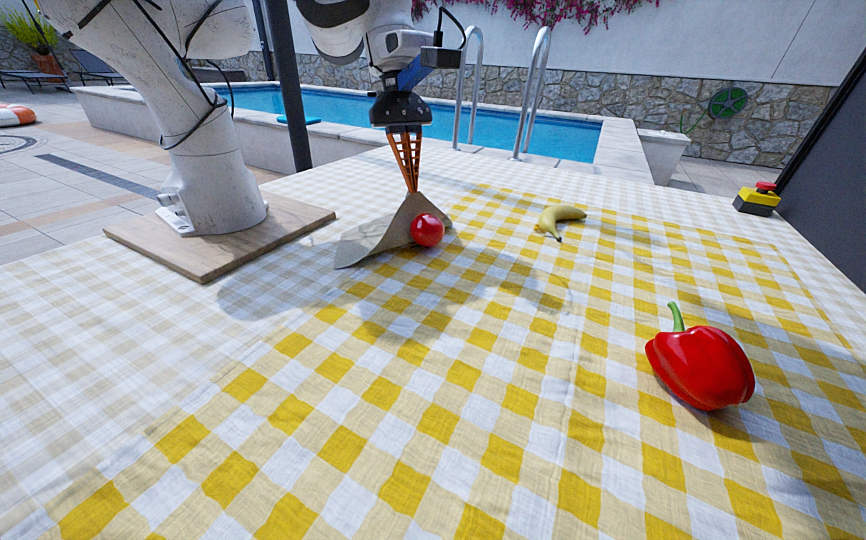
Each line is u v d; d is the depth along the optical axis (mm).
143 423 308
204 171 545
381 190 880
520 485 278
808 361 419
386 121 530
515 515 259
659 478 289
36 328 402
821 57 3762
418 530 248
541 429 321
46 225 2044
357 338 413
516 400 348
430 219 582
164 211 644
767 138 4262
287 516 251
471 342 417
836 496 283
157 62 445
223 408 324
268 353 386
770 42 3882
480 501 266
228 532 241
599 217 792
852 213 643
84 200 2390
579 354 405
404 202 604
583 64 4796
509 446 306
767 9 3773
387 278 529
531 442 310
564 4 4549
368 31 492
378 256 588
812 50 3767
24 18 7704
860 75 742
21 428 298
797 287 568
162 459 281
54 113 5085
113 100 3910
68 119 4760
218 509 253
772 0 3725
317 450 294
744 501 276
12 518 243
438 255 600
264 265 545
